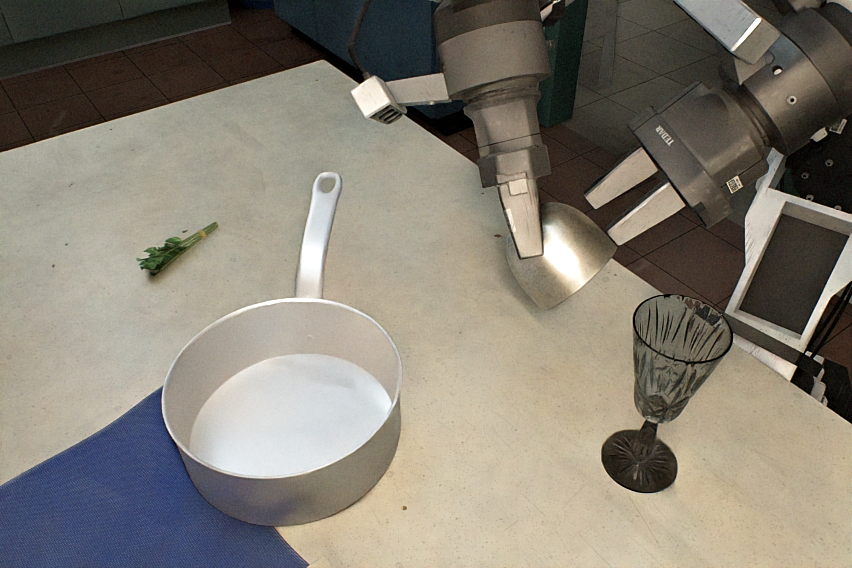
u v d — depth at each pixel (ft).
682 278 6.439
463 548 1.889
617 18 11.078
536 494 2.010
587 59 9.954
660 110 1.872
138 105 8.989
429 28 7.391
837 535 1.912
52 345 2.456
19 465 2.090
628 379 2.328
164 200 3.111
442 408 2.242
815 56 1.614
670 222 7.077
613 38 8.928
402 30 7.824
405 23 7.721
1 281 2.711
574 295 2.636
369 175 3.254
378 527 1.936
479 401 2.262
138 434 2.167
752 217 3.006
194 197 3.128
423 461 2.094
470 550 1.885
